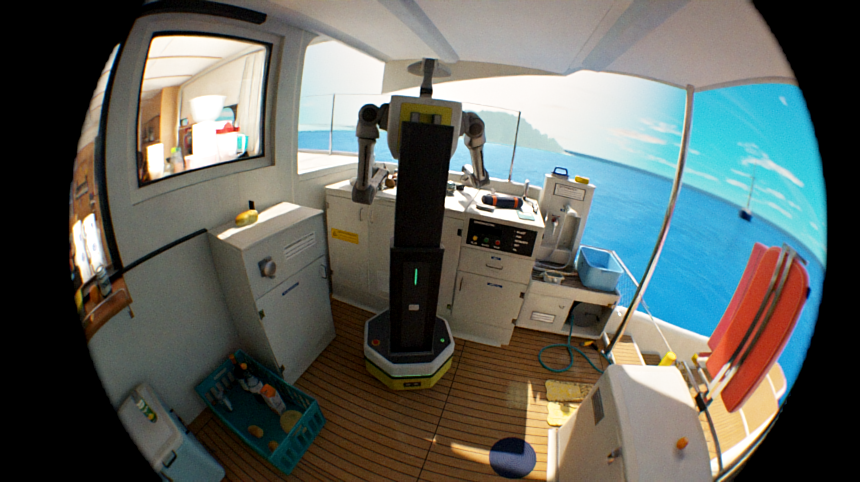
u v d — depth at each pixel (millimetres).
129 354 374
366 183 1180
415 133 929
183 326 749
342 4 915
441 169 1003
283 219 1137
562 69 1654
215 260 936
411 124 913
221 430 718
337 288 2036
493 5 902
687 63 748
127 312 421
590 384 1397
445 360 1400
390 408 1207
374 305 1981
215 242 885
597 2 641
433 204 1049
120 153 352
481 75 1943
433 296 1200
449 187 1839
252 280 901
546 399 1332
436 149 968
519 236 1504
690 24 450
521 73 1856
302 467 744
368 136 1065
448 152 982
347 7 957
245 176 1082
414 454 962
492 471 894
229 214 1023
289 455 772
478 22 1126
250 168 1139
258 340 1043
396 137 1028
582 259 1939
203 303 888
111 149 294
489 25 1145
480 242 1578
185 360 727
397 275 1119
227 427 755
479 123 1137
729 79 600
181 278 756
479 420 1193
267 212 1196
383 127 1067
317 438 925
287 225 1082
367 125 1049
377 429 1066
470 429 1134
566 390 1382
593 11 720
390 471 851
